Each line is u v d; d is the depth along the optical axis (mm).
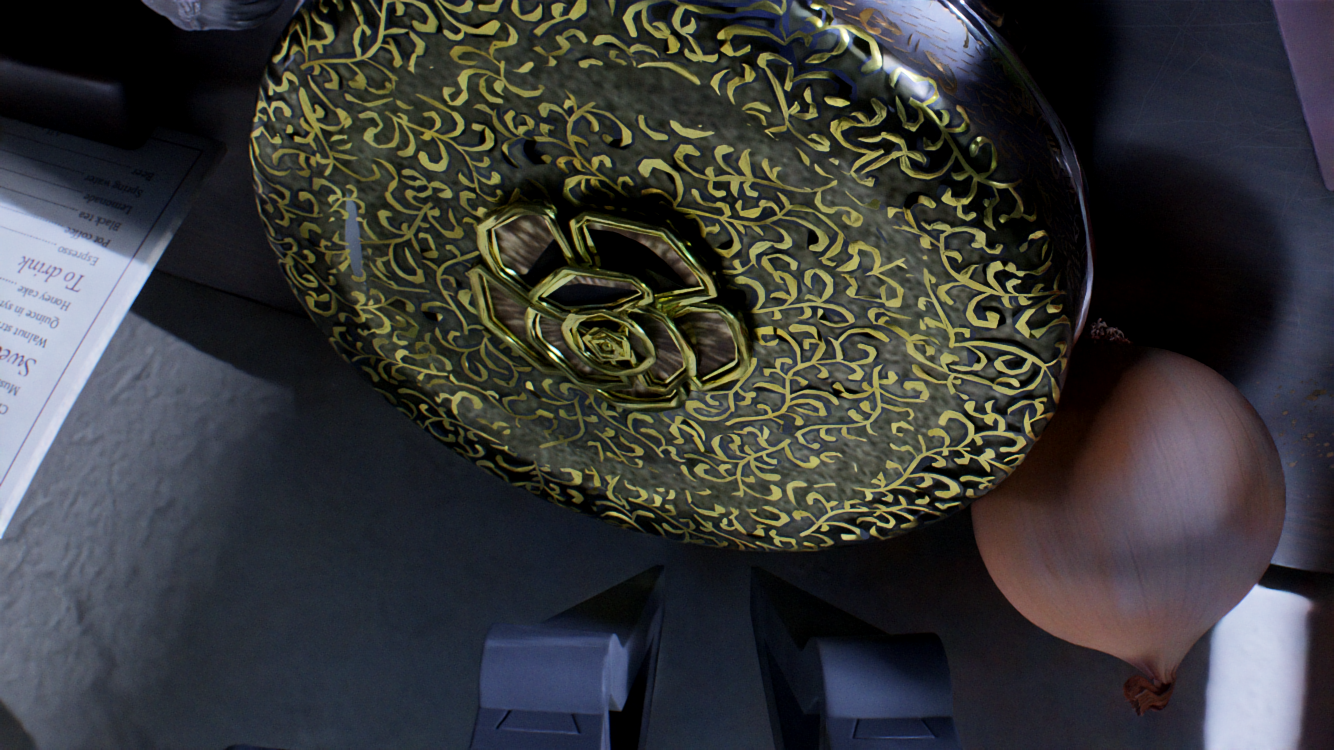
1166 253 358
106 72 349
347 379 456
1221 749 418
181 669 374
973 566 450
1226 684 433
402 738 377
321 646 391
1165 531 329
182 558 398
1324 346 371
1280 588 460
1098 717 420
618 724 248
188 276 443
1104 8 312
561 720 204
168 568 395
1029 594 345
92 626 375
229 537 407
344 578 407
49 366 314
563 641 212
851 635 244
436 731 381
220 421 434
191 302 463
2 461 293
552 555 428
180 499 412
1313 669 441
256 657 383
